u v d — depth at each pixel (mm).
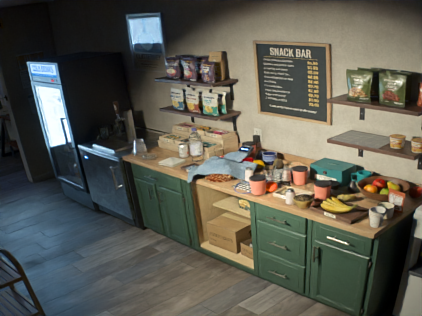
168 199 3477
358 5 2398
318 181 2625
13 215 4477
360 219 2390
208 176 2994
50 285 3291
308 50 2751
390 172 2750
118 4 3825
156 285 3255
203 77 3213
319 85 2815
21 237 4030
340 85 2730
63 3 4426
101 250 3762
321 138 3007
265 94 3147
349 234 2403
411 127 2525
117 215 4146
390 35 2357
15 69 4697
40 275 3425
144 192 3677
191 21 3331
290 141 3202
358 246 2390
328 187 2568
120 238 3943
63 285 3288
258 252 3031
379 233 2273
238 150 3199
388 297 2744
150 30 3658
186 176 3111
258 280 3245
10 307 2482
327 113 2859
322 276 2691
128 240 3904
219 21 3148
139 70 3977
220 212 3581
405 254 2661
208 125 3713
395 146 2440
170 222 3602
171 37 3556
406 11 2226
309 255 2709
